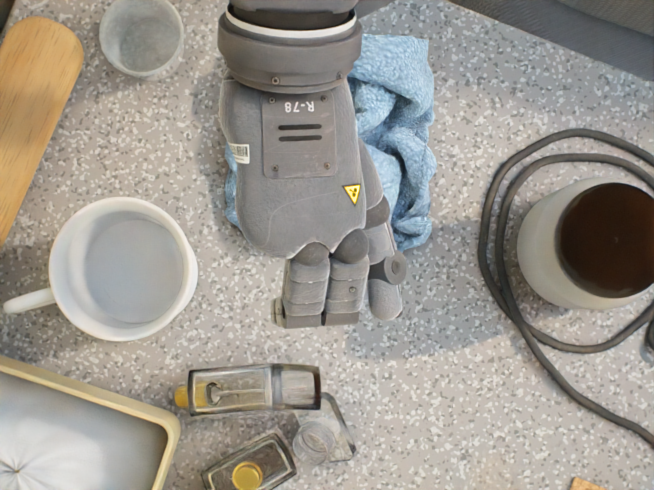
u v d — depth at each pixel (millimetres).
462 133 1026
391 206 993
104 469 957
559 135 1021
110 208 908
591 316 1022
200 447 1019
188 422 1019
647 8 1545
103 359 1021
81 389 939
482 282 1023
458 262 1023
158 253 996
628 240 876
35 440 952
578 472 1019
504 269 1014
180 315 1022
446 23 1029
